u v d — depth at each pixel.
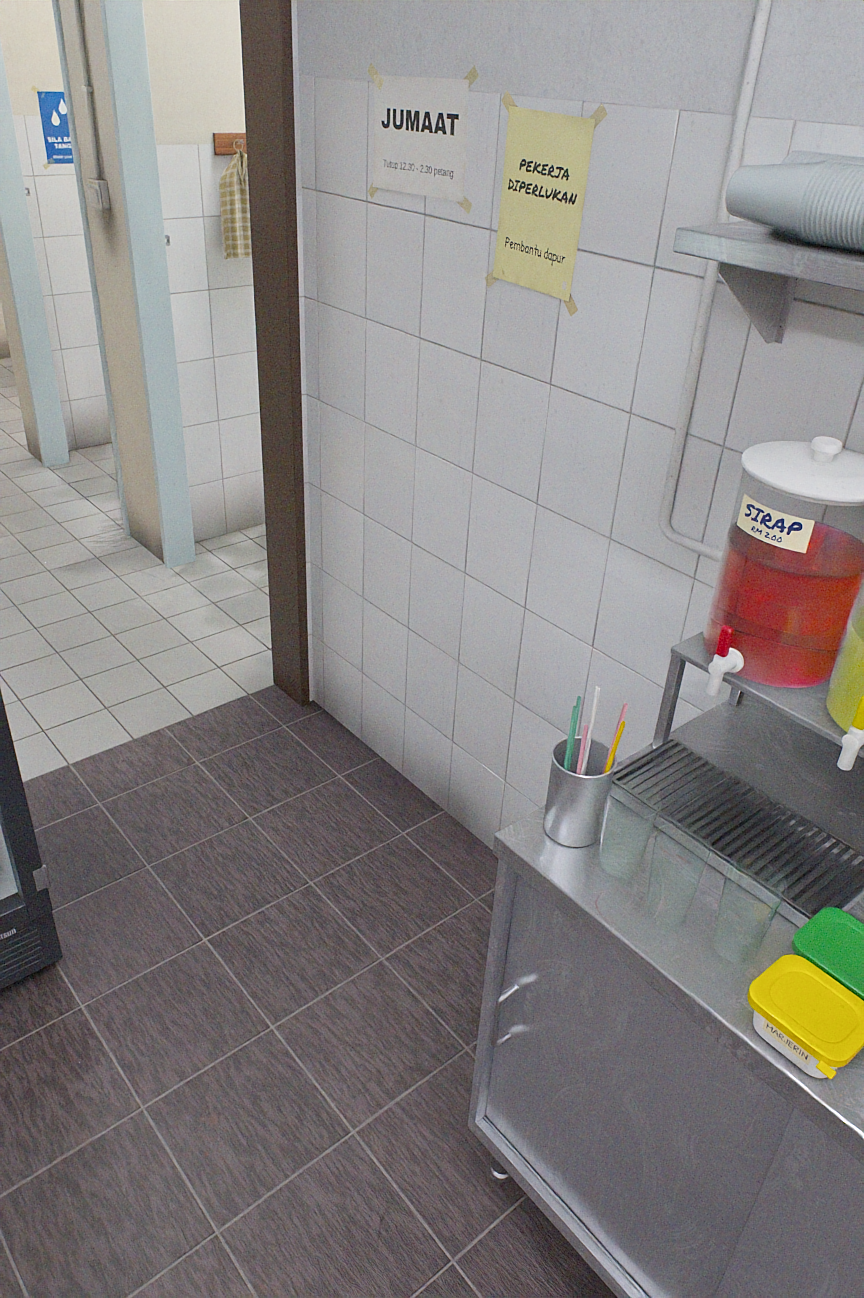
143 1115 1.872
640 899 1.239
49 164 4.203
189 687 3.116
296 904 2.350
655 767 1.467
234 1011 2.082
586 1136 1.464
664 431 1.683
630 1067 1.318
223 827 2.568
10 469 4.592
